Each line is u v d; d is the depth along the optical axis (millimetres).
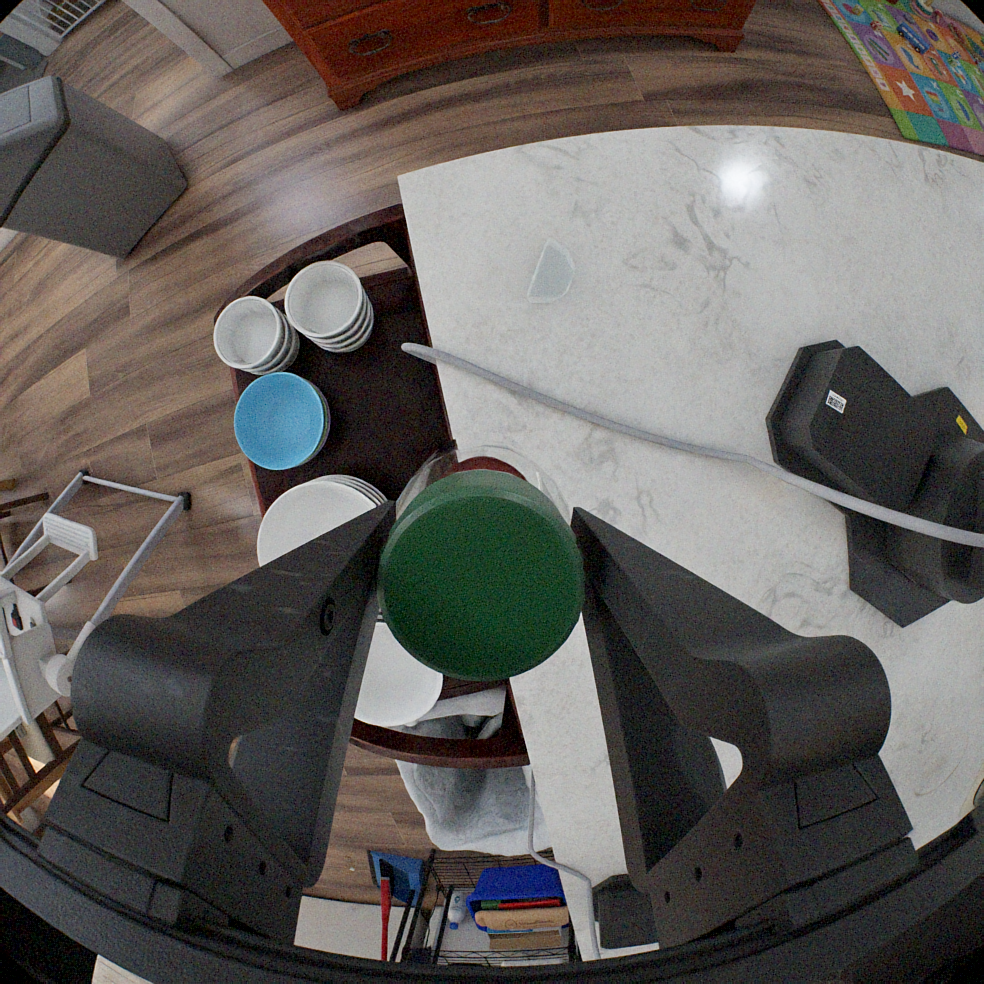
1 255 1356
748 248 309
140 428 1374
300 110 1171
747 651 54
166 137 1214
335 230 464
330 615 71
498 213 324
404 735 612
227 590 66
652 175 308
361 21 784
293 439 624
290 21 712
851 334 309
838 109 991
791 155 290
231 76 1160
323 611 69
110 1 1082
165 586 1450
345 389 666
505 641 87
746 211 304
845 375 265
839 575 337
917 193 275
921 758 353
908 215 281
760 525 339
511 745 550
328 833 68
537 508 84
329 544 85
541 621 87
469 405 347
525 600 86
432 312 340
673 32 933
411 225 331
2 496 1524
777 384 323
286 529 560
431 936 1376
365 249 1227
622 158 308
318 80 1149
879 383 263
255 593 66
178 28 812
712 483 338
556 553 85
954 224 272
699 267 316
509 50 1088
